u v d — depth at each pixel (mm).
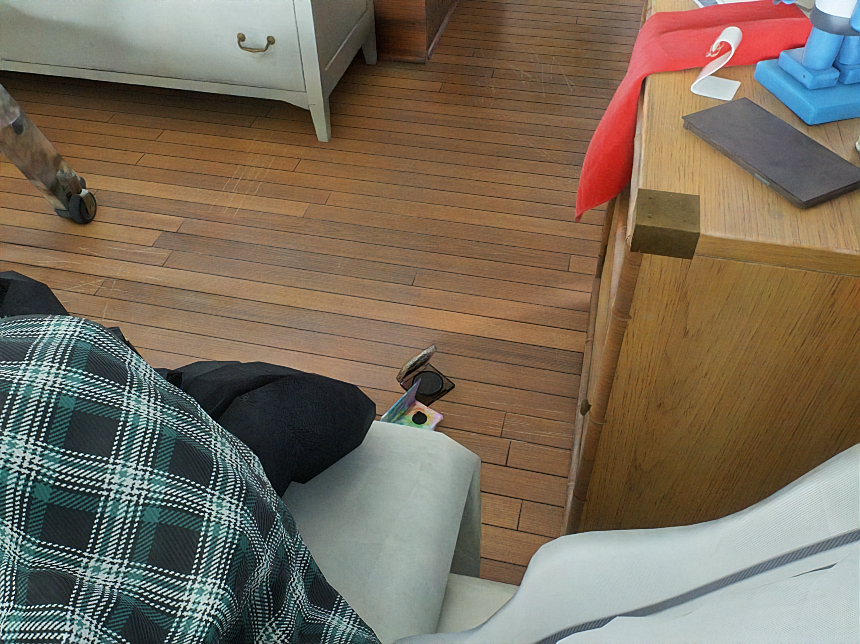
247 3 1791
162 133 2055
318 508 541
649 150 699
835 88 731
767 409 735
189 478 335
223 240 1731
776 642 193
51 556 289
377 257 1680
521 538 1199
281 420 466
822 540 252
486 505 1242
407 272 1644
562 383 1419
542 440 1330
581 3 2585
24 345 347
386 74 2262
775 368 696
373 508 536
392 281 1625
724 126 704
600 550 311
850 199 642
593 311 1442
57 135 2057
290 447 454
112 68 2009
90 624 274
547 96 2155
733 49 726
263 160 1955
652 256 642
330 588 409
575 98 2145
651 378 742
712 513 869
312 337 1513
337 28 1969
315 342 1504
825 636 190
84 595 279
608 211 1400
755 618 207
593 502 909
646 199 645
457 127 2051
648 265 649
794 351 677
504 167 1914
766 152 673
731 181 663
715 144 693
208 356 1483
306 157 1961
